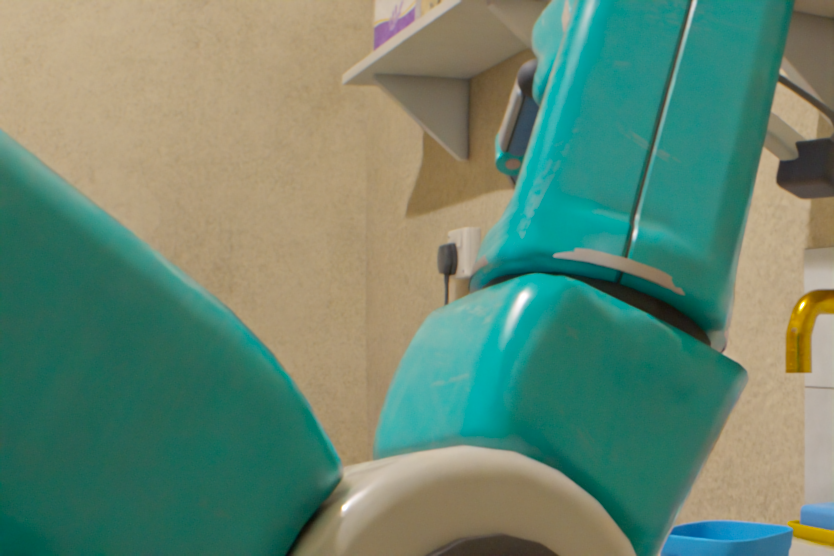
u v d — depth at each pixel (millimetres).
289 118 2525
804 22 1126
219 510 212
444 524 234
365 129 2625
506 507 243
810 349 1031
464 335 278
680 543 642
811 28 1131
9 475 186
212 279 2474
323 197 2591
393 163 2478
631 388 279
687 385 288
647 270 283
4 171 186
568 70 295
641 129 295
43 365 191
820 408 1324
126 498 200
